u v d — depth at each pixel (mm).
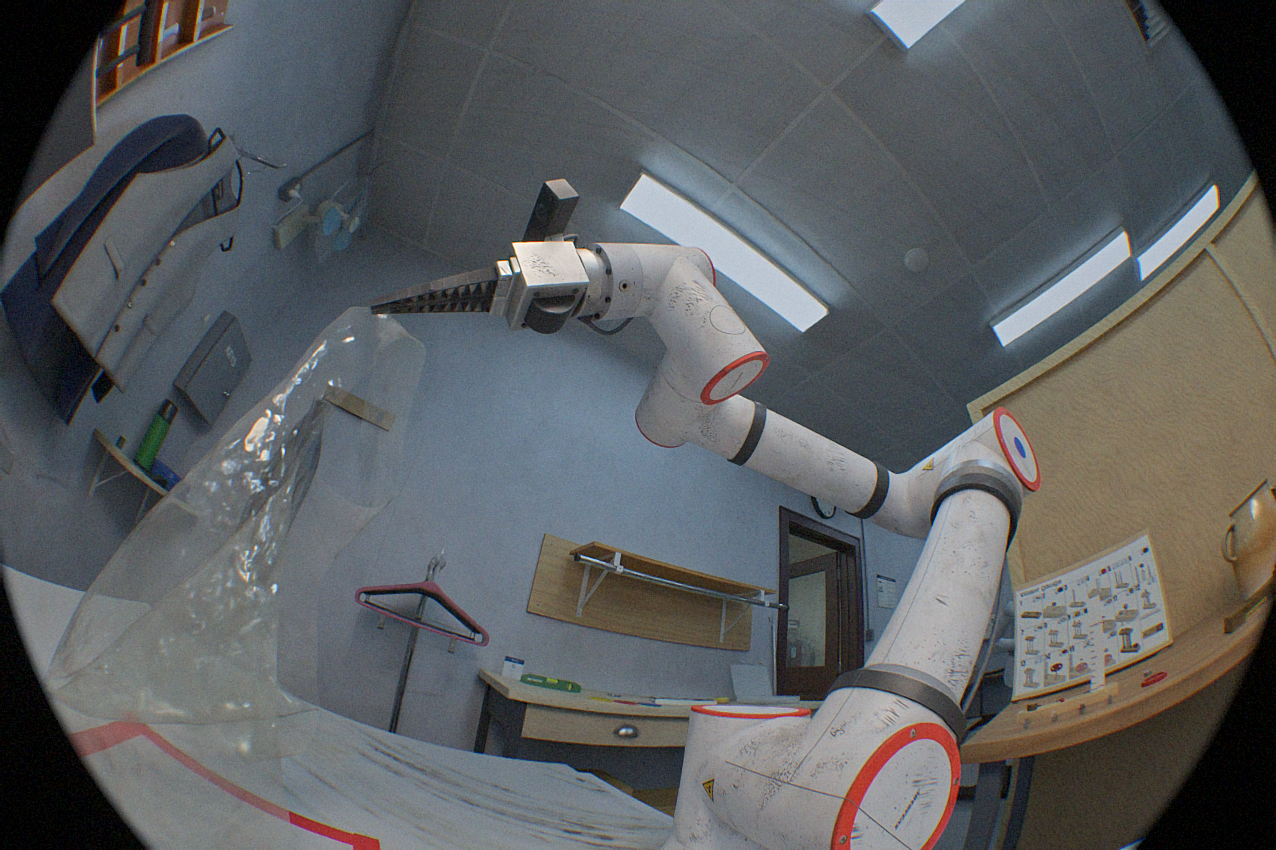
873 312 1966
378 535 1333
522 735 913
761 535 2457
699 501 2307
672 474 2289
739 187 1573
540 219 357
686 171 1552
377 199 1745
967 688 3037
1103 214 960
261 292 1179
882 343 2131
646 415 477
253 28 338
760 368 392
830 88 1119
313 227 1365
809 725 209
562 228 375
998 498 303
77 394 229
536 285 316
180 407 826
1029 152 975
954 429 2638
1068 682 369
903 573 3309
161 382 681
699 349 368
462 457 1681
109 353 298
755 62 1108
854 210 1535
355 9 648
